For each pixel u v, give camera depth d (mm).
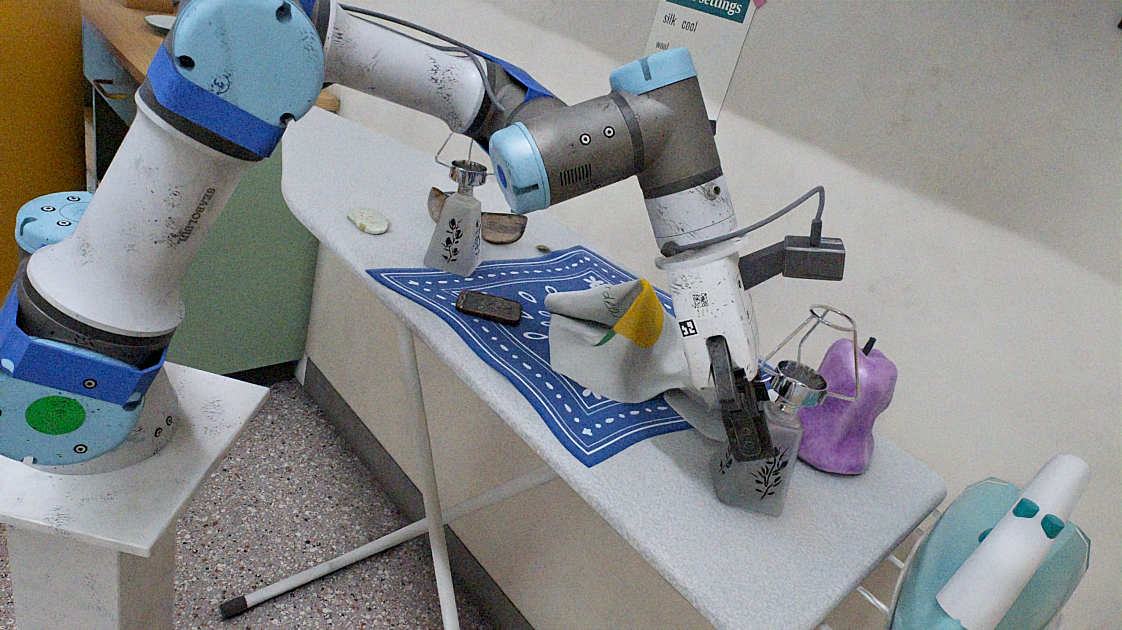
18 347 398
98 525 540
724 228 523
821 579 541
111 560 630
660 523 546
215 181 414
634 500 561
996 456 743
